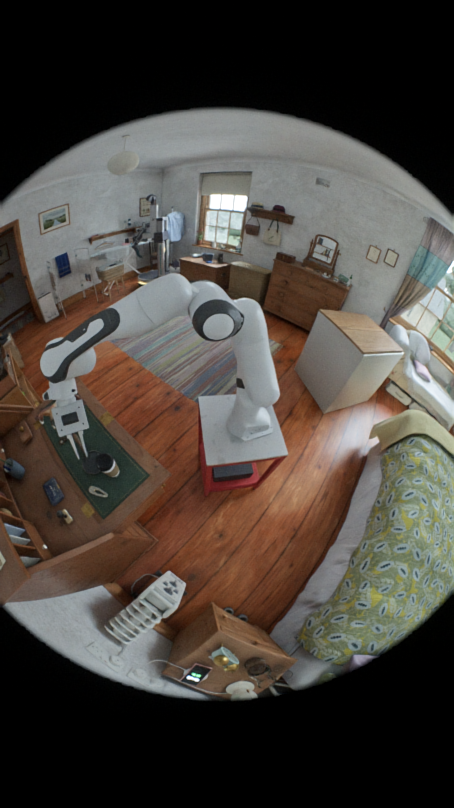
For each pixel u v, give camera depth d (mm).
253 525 1272
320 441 1727
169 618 804
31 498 543
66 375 420
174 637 644
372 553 659
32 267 1906
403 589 398
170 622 780
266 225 2376
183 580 996
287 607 885
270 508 1354
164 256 2846
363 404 2062
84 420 565
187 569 1048
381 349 1400
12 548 238
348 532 1090
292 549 1166
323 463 1596
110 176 1670
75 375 468
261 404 678
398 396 2142
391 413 2029
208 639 418
